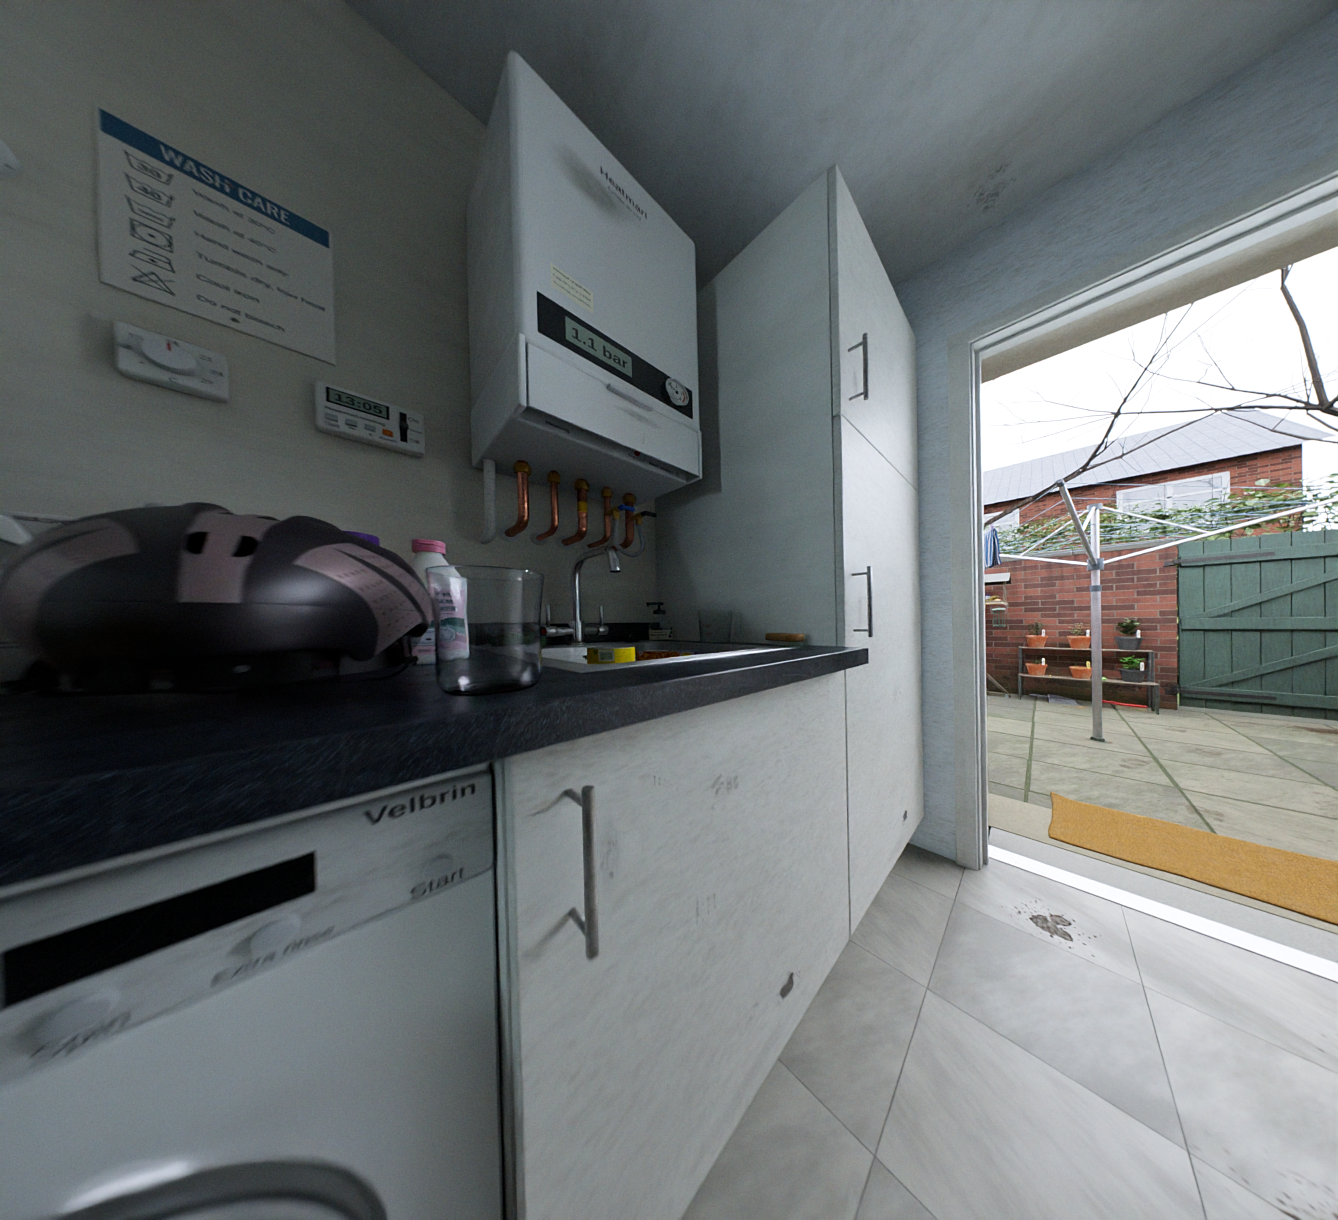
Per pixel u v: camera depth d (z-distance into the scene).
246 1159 0.186
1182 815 1.277
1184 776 1.588
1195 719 2.466
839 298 0.672
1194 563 2.659
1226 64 0.689
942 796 1.075
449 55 0.666
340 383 0.599
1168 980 0.700
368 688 0.279
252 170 0.534
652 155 0.812
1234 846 1.095
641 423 0.682
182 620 0.172
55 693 0.203
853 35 0.649
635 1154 0.322
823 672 0.507
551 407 0.557
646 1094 0.331
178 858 0.172
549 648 0.707
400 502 0.654
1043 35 0.652
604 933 0.302
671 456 0.737
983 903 0.896
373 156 0.632
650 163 0.826
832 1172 0.462
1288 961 0.732
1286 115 0.662
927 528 1.087
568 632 0.793
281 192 0.554
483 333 0.647
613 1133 0.306
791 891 0.523
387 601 0.265
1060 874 0.989
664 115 0.748
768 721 0.484
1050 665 3.216
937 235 0.988
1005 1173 0.459
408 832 0.232
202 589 0.176
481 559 0.747
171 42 0.485
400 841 0.229
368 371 0.624
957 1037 0.609
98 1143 0.157
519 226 0.527
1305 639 2.367
